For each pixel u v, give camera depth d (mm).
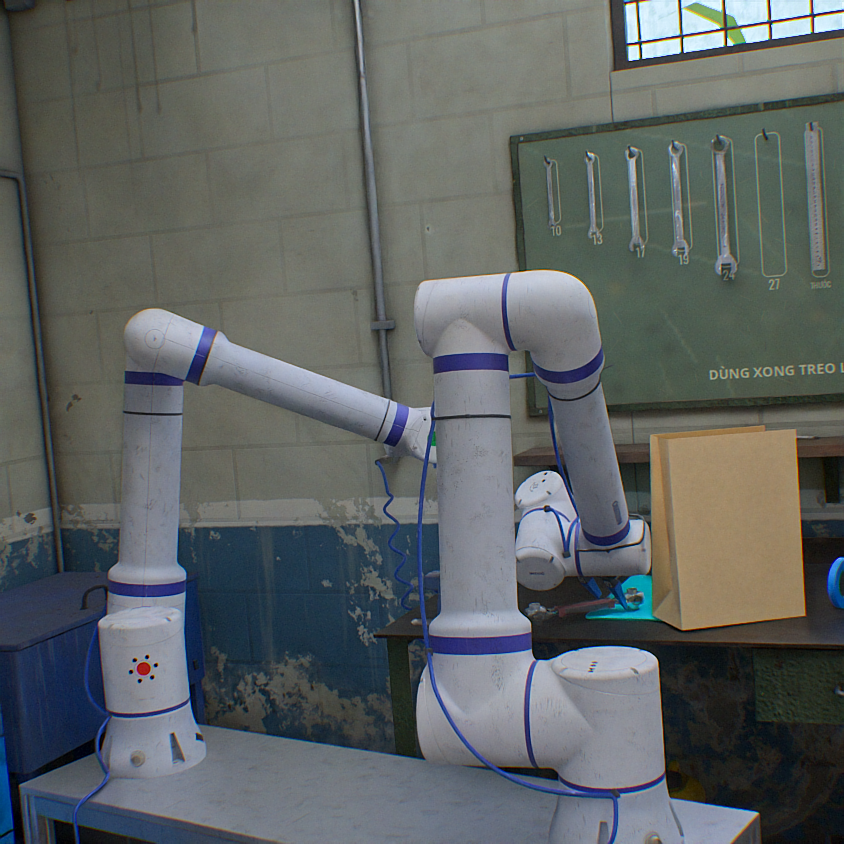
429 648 1913
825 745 2950
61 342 3621
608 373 3034
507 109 3073
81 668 2957
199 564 3527
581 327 1902
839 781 2946
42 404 3620
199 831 2104
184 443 3505
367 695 3376
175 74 3398
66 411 3639
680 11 2970
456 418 1914
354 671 3383
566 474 3100
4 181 3529
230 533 3480
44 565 3617
